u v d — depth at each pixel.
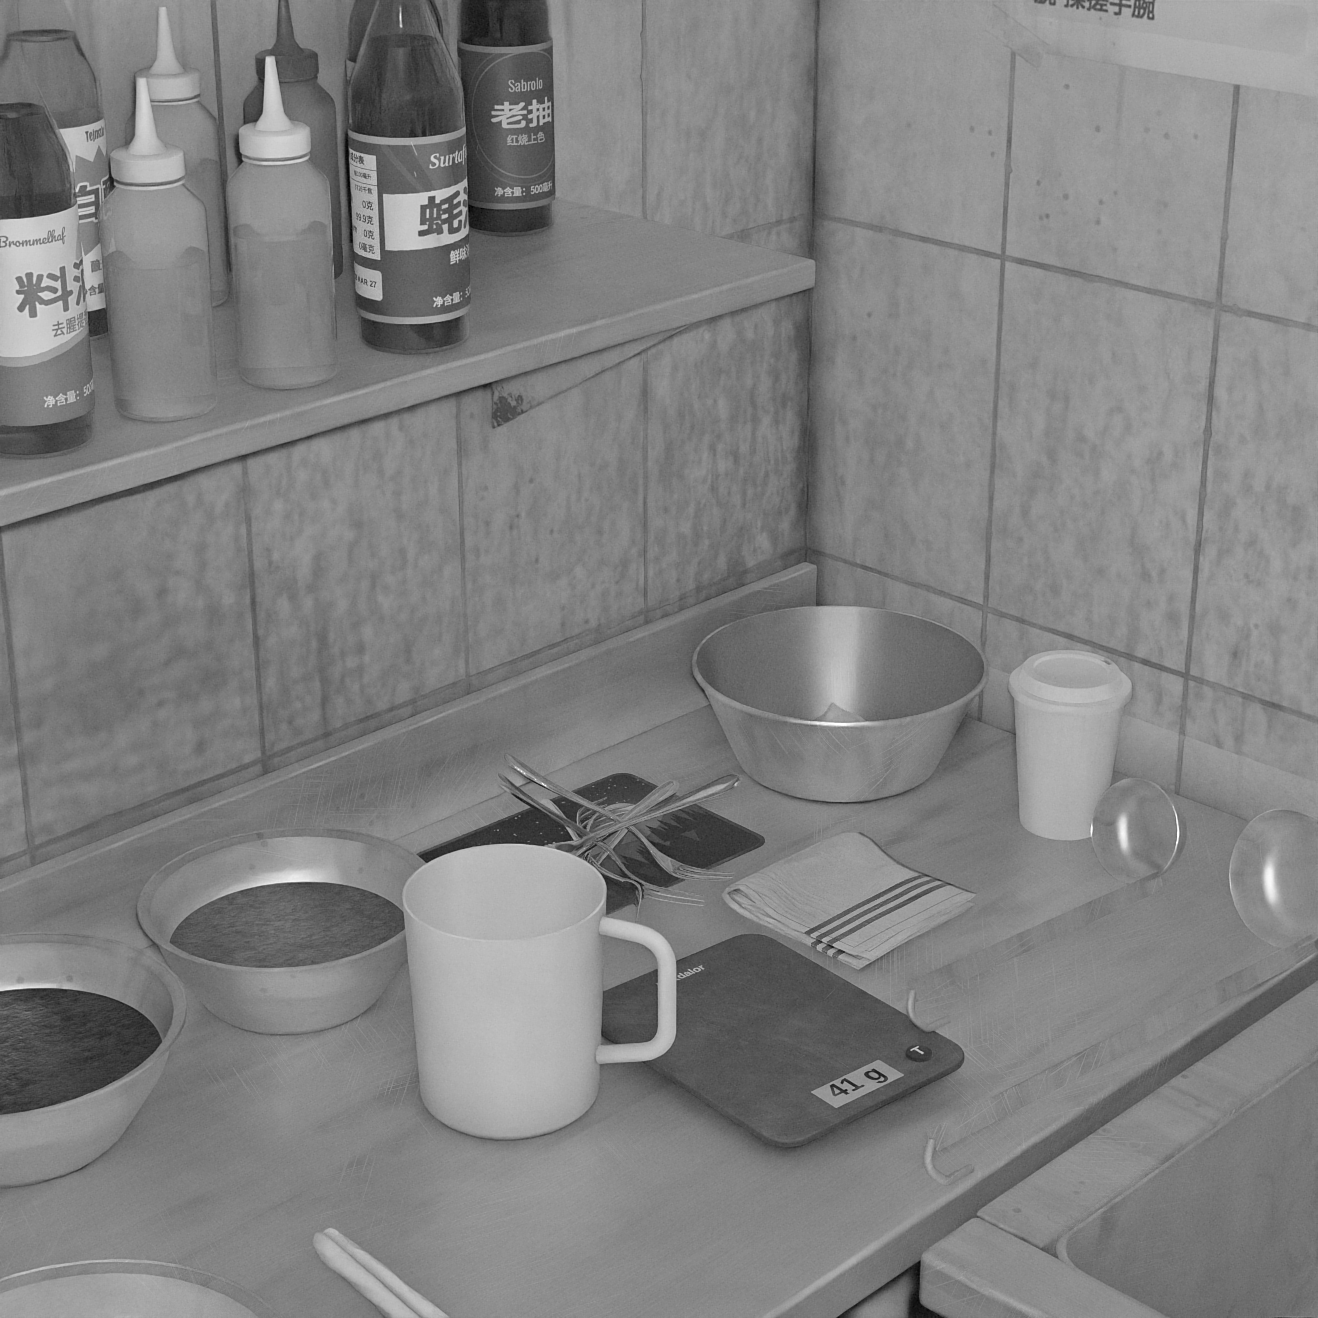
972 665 2.169
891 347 2.213
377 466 1.958
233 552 1.882
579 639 2.170
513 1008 1.630
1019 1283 1.544
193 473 1.837
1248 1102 1.722
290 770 1.964
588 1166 1.653
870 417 2.252
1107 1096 1.731
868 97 2.153
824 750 2.064
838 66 2.166
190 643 1.877
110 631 1.824
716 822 2.081
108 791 1.862
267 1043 1.785
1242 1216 1.753
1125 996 1.839
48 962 1.758
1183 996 1.839
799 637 2.252
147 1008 1.726
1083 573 2.137
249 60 1.774
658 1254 1.570
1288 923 1.927
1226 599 2.045
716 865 2.015
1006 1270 1.555
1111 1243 1.634
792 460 2.303
